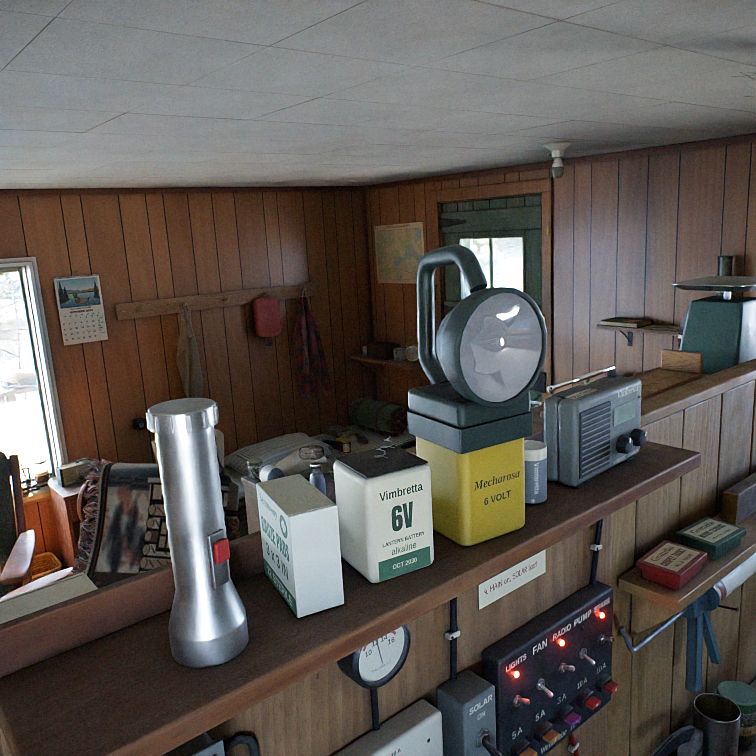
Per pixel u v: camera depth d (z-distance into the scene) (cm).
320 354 460.7
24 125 167.5
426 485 58.1
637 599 105.1
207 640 47.3
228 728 59.7
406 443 453.4
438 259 64.4
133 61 113.6
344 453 430.0
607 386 79.1
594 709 94.4
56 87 129.1
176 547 46.9
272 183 407.6
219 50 109.9
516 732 83.0
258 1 87.9
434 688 76.7
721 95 182.1
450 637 75.9
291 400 467.1
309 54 115.6
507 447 63.4
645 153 318.3
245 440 448.3
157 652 49.9
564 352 374.9
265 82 135.1
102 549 264.8
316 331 458.4
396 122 196.6
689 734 115.9
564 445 74.8
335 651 50.3
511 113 192.5
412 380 478.4
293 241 451.5
